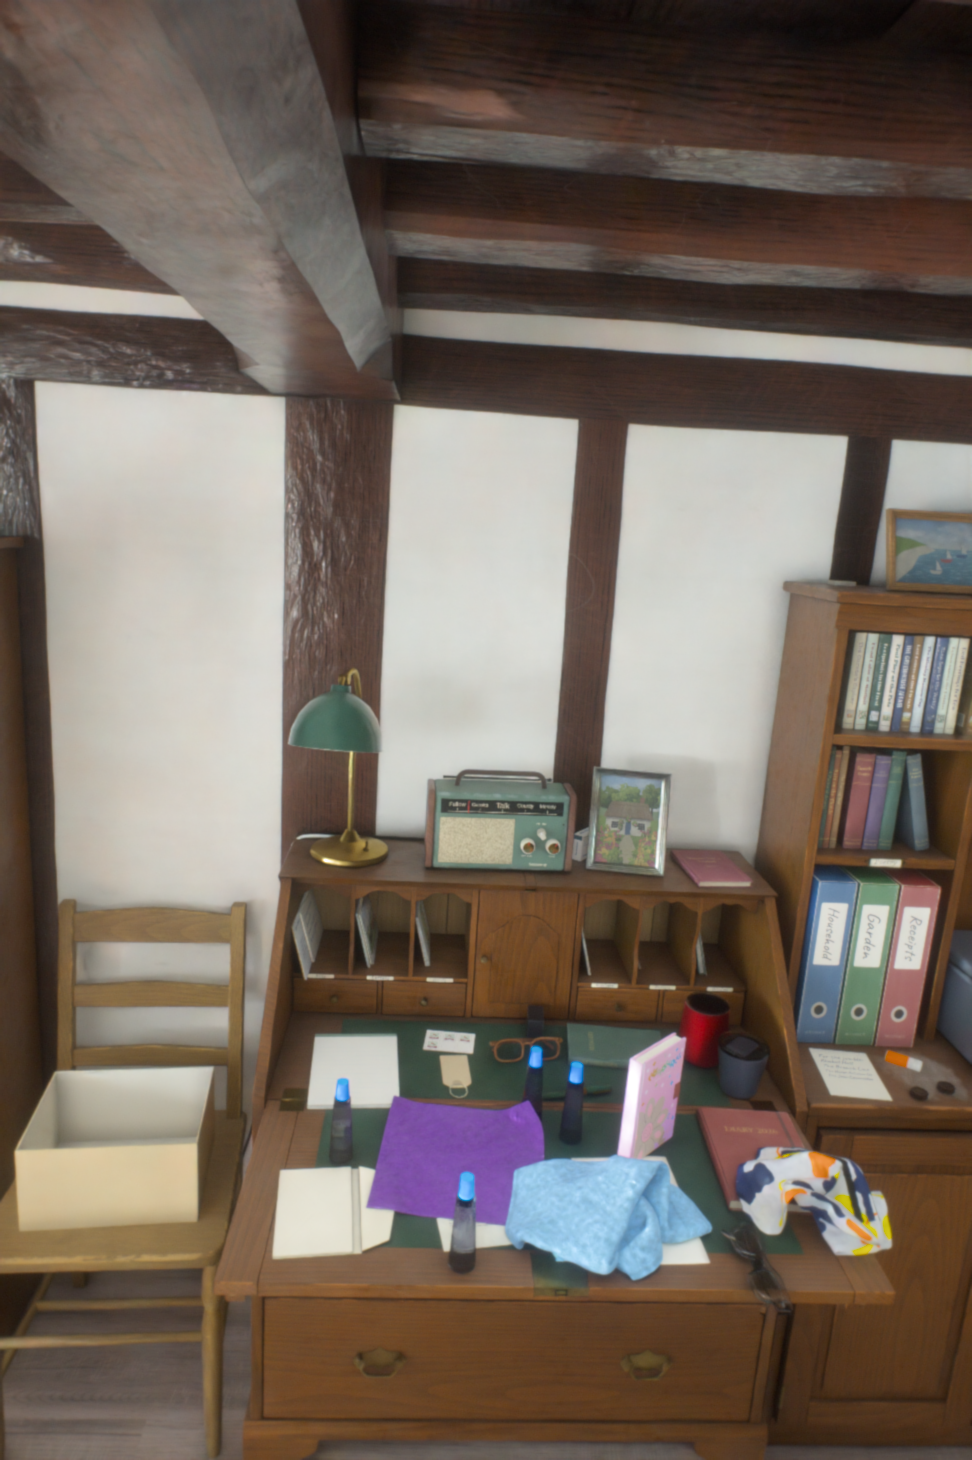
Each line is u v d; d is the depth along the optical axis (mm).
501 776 1968
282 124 585
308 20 524
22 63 457
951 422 1839
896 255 1133
